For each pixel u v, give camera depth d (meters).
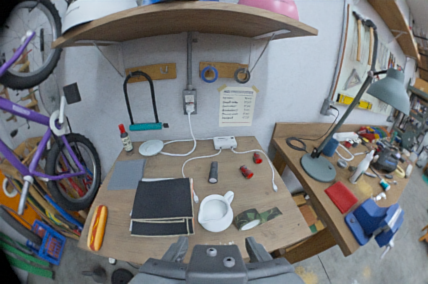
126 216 0.293
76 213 0.661
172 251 0.103
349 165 0.546
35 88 0.237
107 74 0.405
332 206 0.360
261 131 0.730
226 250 0.069
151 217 0.296
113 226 0.254
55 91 0.312
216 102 0.594
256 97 0.615
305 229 0.304
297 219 0.335
